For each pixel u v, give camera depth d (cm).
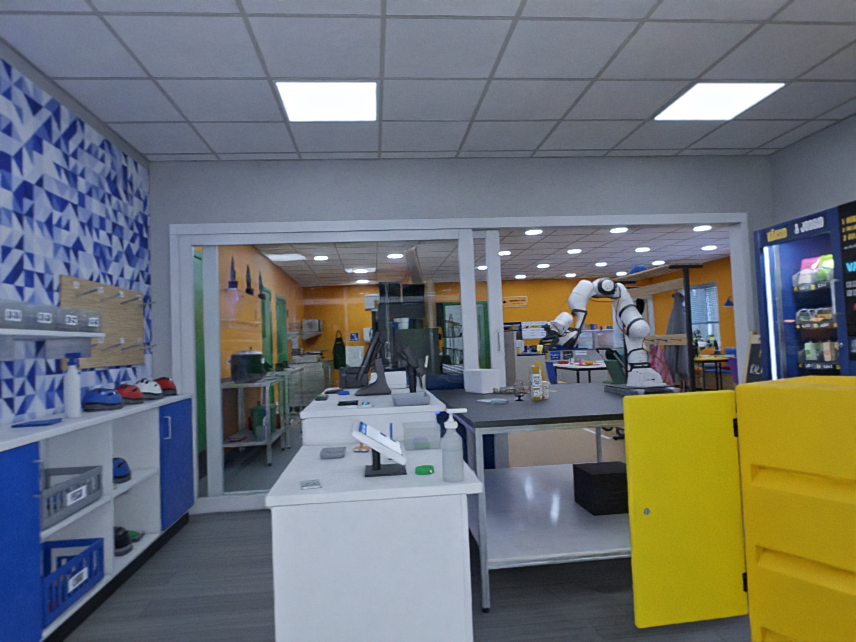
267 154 430.0
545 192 462.5
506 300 1402.4
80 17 246.3
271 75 306.2
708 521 217.3
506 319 1401.5
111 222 366.5
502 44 283.9
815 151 431.8
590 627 235.4
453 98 344.7
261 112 353.4
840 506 188.6
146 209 424.9
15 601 203.6
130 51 275.0
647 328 336.8
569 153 456.7
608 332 1421.2
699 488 217.4
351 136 400.3
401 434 261.7
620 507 310.3
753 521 213.3
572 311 343.3
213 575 306.5
